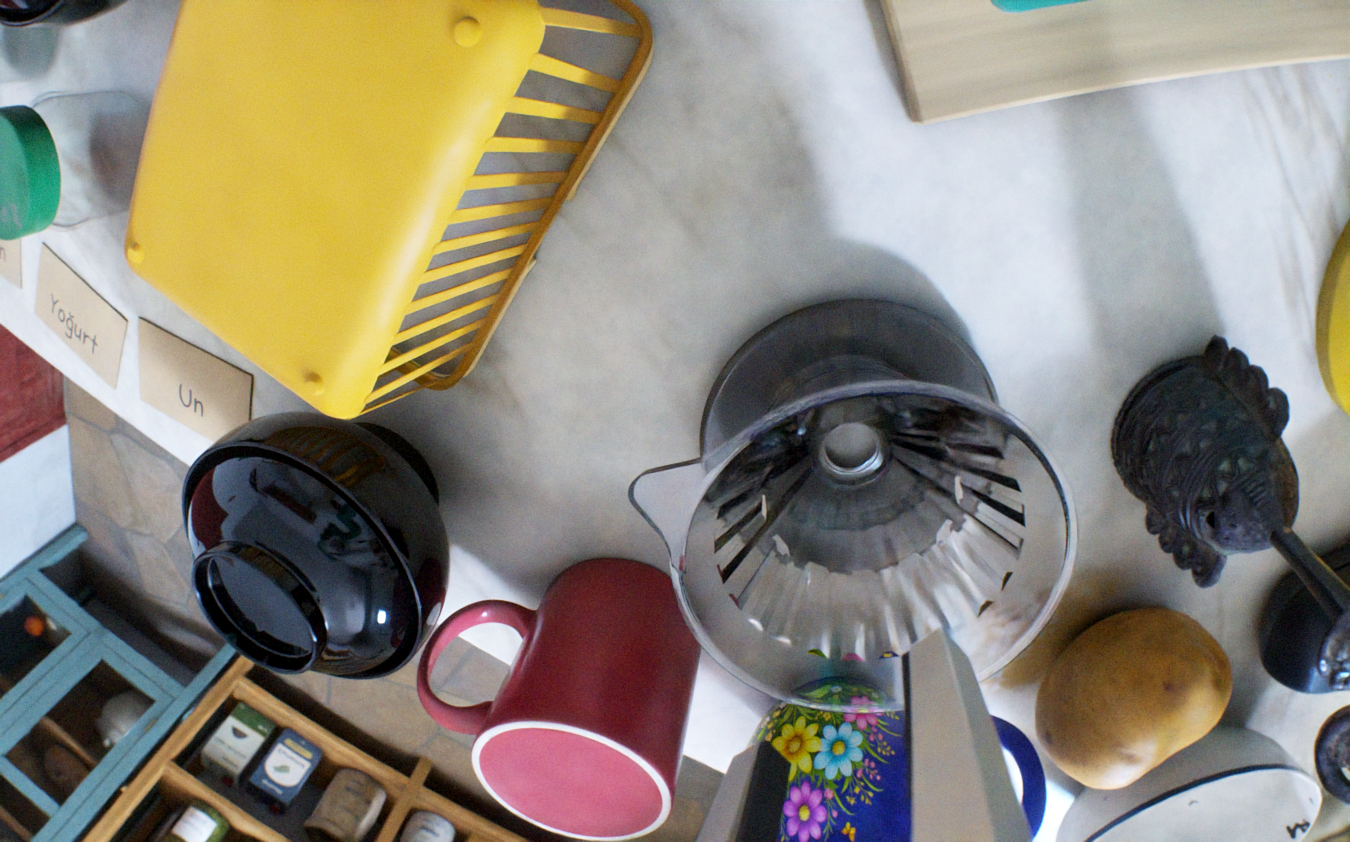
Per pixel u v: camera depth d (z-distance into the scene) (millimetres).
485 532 314
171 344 314
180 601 2027
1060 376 210
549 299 252
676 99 206
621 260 238
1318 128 139
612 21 173
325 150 160
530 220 239
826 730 249
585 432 274
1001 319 209
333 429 243
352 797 1868
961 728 70
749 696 320
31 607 1718
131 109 258
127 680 1837
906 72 174
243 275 185
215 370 313
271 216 173
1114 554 233
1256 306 174
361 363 192
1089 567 239
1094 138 172
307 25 145
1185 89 153
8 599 1680
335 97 153
